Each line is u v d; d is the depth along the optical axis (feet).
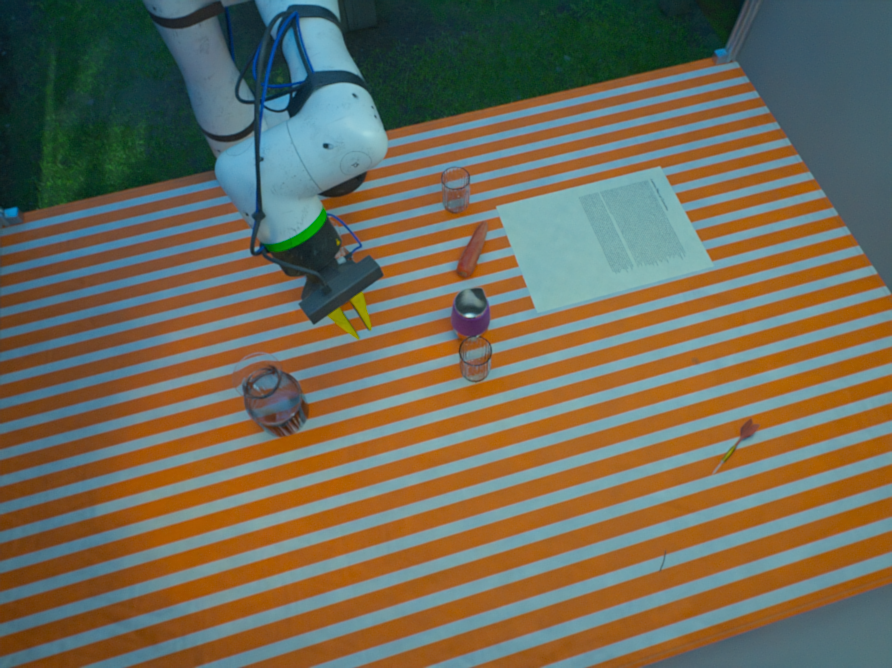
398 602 3.989
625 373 4.626
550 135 5.578
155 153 9.001
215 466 4.365
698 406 4.515
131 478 4.335
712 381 4.593
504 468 4.340
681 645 3.872
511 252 5.072
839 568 4.050
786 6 5.165
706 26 9.978
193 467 4.363
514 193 5.317
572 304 4.869
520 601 3.985
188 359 4.705
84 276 5.015
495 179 5.380
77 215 5.263
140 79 9.609
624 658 3.845
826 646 2.258
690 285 4.930
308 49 3.073
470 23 10.059
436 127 5.629
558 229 5.159
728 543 4.120
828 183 5.215
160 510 4.243
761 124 5.609
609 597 3.990
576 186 5.342
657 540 4.132
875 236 4.887
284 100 4.660
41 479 4.338
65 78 9.557
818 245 5.073
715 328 4.772
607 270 4.993
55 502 4.271
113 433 4.471
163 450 4.416
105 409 4.546
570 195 5.302
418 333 4.777
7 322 4.849
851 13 4.583
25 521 4.220
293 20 3.104
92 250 5.117
